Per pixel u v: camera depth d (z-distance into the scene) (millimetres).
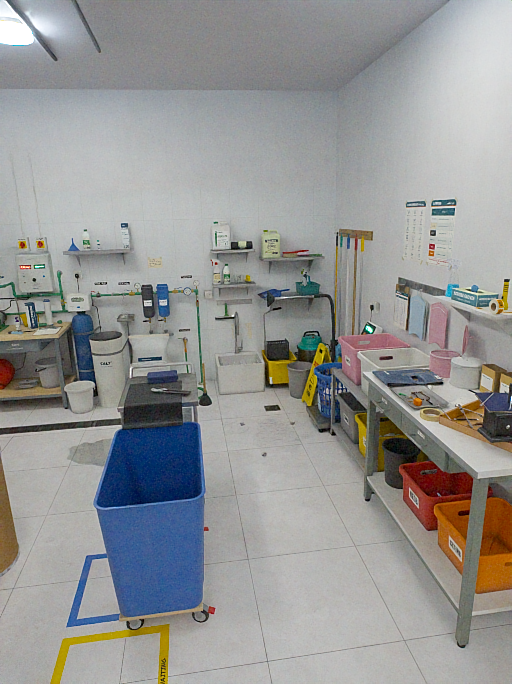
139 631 2134
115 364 4556
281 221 4986
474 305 2459
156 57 3582
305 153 4844
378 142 3847
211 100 4587
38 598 2336
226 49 3451
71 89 4394
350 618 2171
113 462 2316
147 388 2897
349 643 2046
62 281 4834
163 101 4530
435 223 3055
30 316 4625
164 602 2047
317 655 1995
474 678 1878
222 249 4825
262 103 4659
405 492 2671
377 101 3816
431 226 3107
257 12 2831
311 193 4952
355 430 3536
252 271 5085
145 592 2014
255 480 3315
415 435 2273
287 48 3467
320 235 5085
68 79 4085
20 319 4868
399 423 2447
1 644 2088
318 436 3937
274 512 2955
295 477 3338
